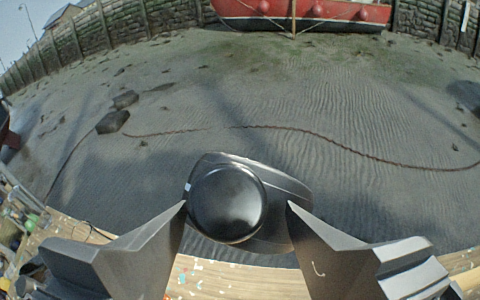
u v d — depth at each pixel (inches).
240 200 3.68
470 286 7.14
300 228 3.85
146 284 2.58
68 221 18.80
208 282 14.50
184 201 4.58
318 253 3.11
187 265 15.65
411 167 99.68
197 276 14.90
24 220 19.57
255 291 13.77
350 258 2.27
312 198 6.12
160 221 3.48
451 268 11.02
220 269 15.32
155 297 2.79
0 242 19.30
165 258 3.35
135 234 2.91
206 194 3.66
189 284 14.37
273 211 4.84
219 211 3.62
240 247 4.74
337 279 2.50
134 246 2.57
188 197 3.69
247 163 5.08
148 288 2.62
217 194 3.67
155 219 3.54
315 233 3.25
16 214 29.45
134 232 2.96
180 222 4.15
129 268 2.22
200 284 14.38
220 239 3.55
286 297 13.15
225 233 3.56
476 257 10.47
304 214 4.00
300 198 5.39
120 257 2.07
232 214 3.62
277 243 5.00
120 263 2.04
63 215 19.43
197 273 15.10
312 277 3.25
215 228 3.56
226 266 15.50
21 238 25.41
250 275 14.80
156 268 2.97
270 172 5.13
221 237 3.55
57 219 18.91
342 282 2.37
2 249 17.26
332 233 3.16
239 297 13.48
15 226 24.86
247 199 3.70
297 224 4.00
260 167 5.10
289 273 14.60
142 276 2.51
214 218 3.59
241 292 13.78
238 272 15.05
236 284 14.30
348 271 2.28
